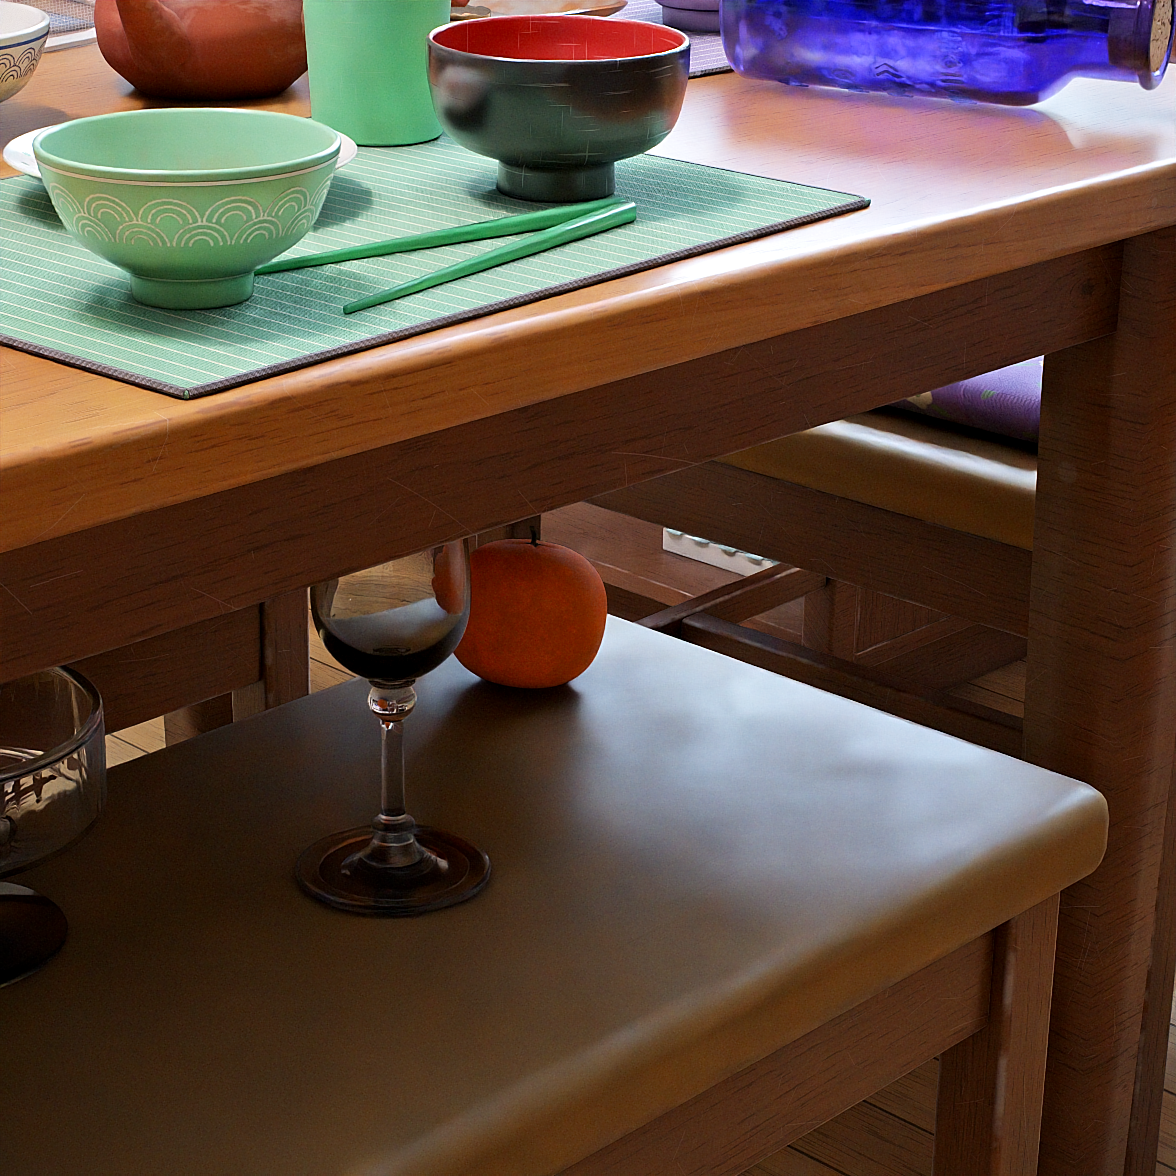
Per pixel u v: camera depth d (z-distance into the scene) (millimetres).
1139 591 1351
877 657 2358
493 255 996
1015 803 1222
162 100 1273
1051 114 1276
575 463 1073
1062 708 1390
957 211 1101
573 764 1252
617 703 1316
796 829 1195
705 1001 1063
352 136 1174
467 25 1118
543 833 1188
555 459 1064
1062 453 1351
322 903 1126
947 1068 1275
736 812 1210
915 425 1703
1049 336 1274
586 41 1135
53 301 947
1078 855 1228
